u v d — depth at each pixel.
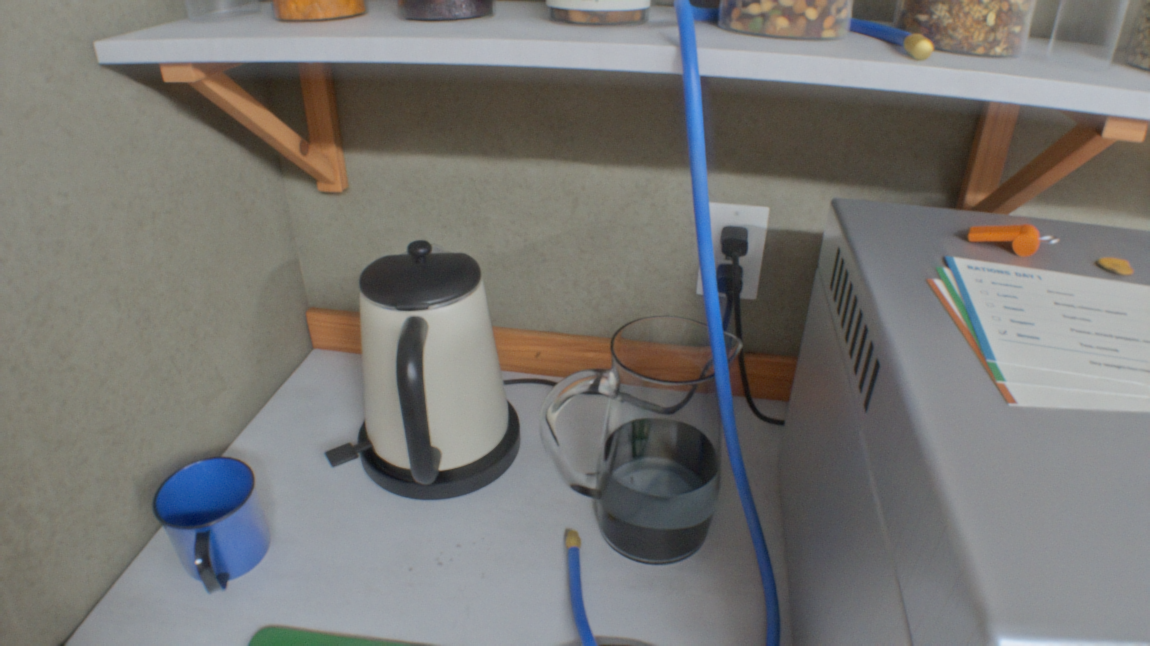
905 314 0.421
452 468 0.701
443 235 0.838
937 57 0.467
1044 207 0.698
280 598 0.593
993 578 0.248
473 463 0.712
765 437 0.797
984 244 0.517
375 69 0.746
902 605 0.319
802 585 0.543
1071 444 0.315
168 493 0.607
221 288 0.735
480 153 0.777
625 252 0.809
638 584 0.619
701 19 0.548
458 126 0.765
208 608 0.578
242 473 0.639
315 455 0.757
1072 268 0.484
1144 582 0.242
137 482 0.626
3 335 0.471
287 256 0.861
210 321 0.721
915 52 0.446
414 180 0.807
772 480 0.736
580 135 0.748
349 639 0.554
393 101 0.762
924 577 0.294
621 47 0.461
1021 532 0.268
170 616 0.568
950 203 0.715
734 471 0.576
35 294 0.497
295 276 0.885
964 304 0.430
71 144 0.517
